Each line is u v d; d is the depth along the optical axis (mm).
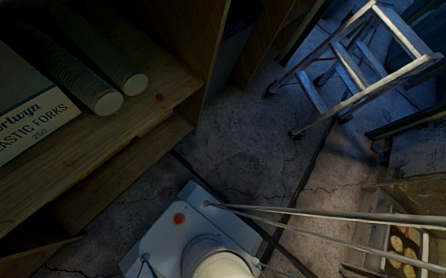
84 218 654
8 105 300
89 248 711
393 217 85
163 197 874
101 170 736
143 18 588
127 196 828
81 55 519
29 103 325
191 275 378
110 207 790
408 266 964
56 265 660
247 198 1004
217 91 1199
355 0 3137
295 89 1533
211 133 1103
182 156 987
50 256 591
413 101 2178
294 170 1181
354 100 925
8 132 325
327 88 1691
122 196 822
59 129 421
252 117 1256
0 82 311
